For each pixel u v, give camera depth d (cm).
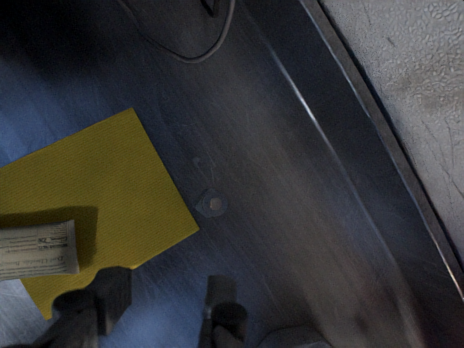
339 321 37.1
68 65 28.8
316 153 37.6
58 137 28.1
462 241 30.9
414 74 24.7
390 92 28.2
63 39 28.8
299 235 36.0
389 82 27.6
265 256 34.4
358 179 36.9
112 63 30.2
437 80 23.1
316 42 28.8
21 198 26.4
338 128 34.4
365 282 38.8
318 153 37.7
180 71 32.6
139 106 30.9
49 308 26.5
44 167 27.3
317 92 33.7
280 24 31.9
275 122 36.0
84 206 28.2
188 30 33.2
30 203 26.6
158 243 30.3
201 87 33.3
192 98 32.9
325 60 29.3
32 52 27.7
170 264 30.8
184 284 31.1
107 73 30.0
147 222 30.1
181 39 32.9
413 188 29.9
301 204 36.4
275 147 35.8
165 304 30.3
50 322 26.6
